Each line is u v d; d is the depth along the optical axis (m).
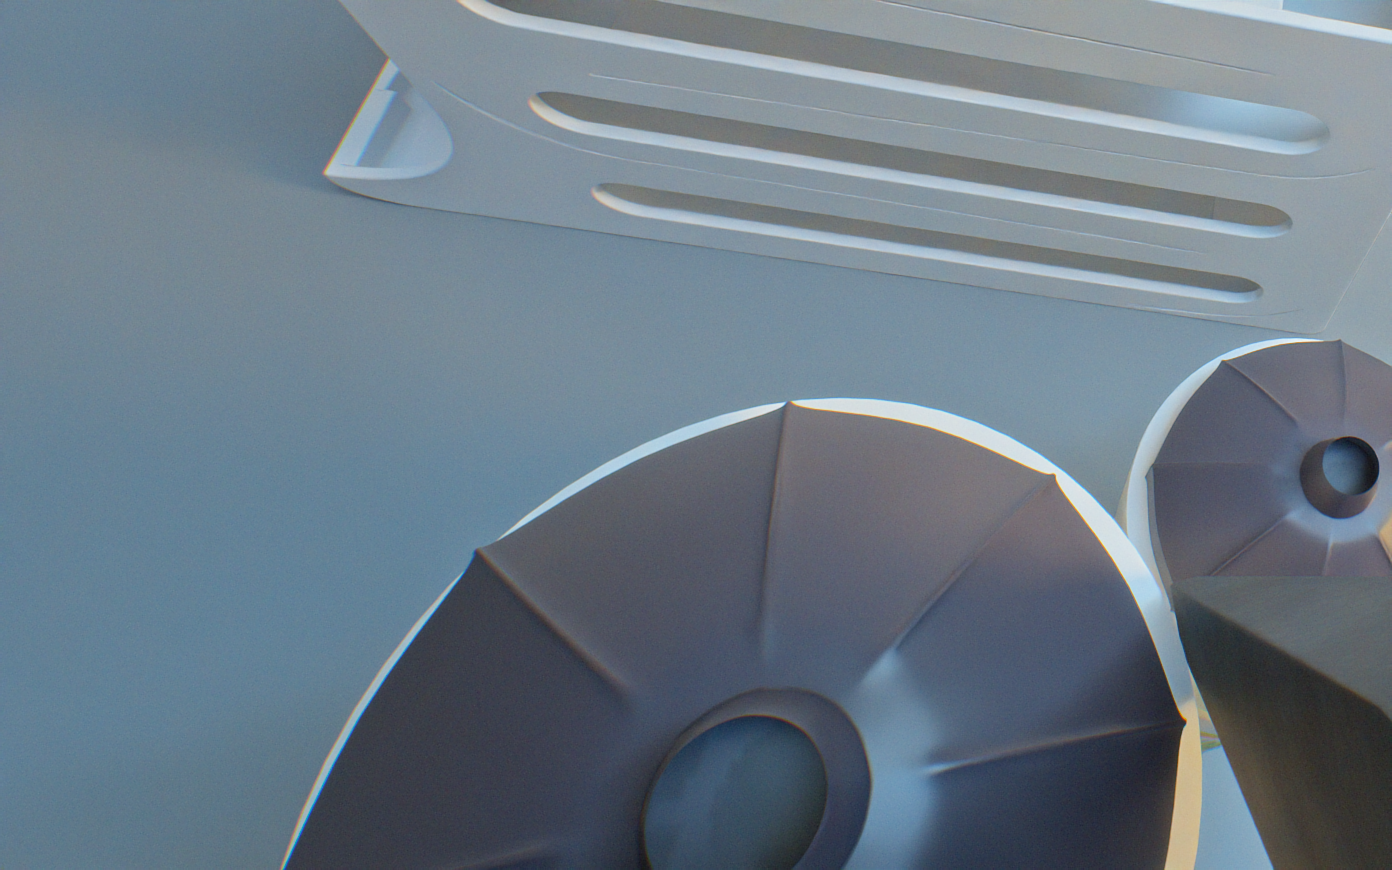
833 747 0.070
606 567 0.082
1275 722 0.078
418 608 0.343
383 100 0.390
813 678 0.077
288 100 0.403
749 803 0.073
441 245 0.390
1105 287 0.408
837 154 0.367
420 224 0.392
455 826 0.073
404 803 0.075
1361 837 0.064
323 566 0.344
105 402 0.354
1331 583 0.089
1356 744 0.062
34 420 0.349
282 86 0.405
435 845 0.073
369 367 0.369
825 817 0.067
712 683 0.075
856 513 0.087
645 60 0.306
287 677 0.331
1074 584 0.092
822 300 0.404
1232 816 0.355
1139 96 0.337
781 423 0.094
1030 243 0.382
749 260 0.406
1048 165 0.337
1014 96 0.331
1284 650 0.072
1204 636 0.096
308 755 0.324
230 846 0.314
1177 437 0.199
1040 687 0.084
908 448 0.095
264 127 0.397
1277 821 0.083
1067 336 0.414
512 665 0.078
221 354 0.364
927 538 0.087
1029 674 0.084
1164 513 0.193
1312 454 0.186
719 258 0.404
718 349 0.390
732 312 0.396
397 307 0.379
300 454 0.355
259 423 0.357
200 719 0.324
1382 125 0.305
